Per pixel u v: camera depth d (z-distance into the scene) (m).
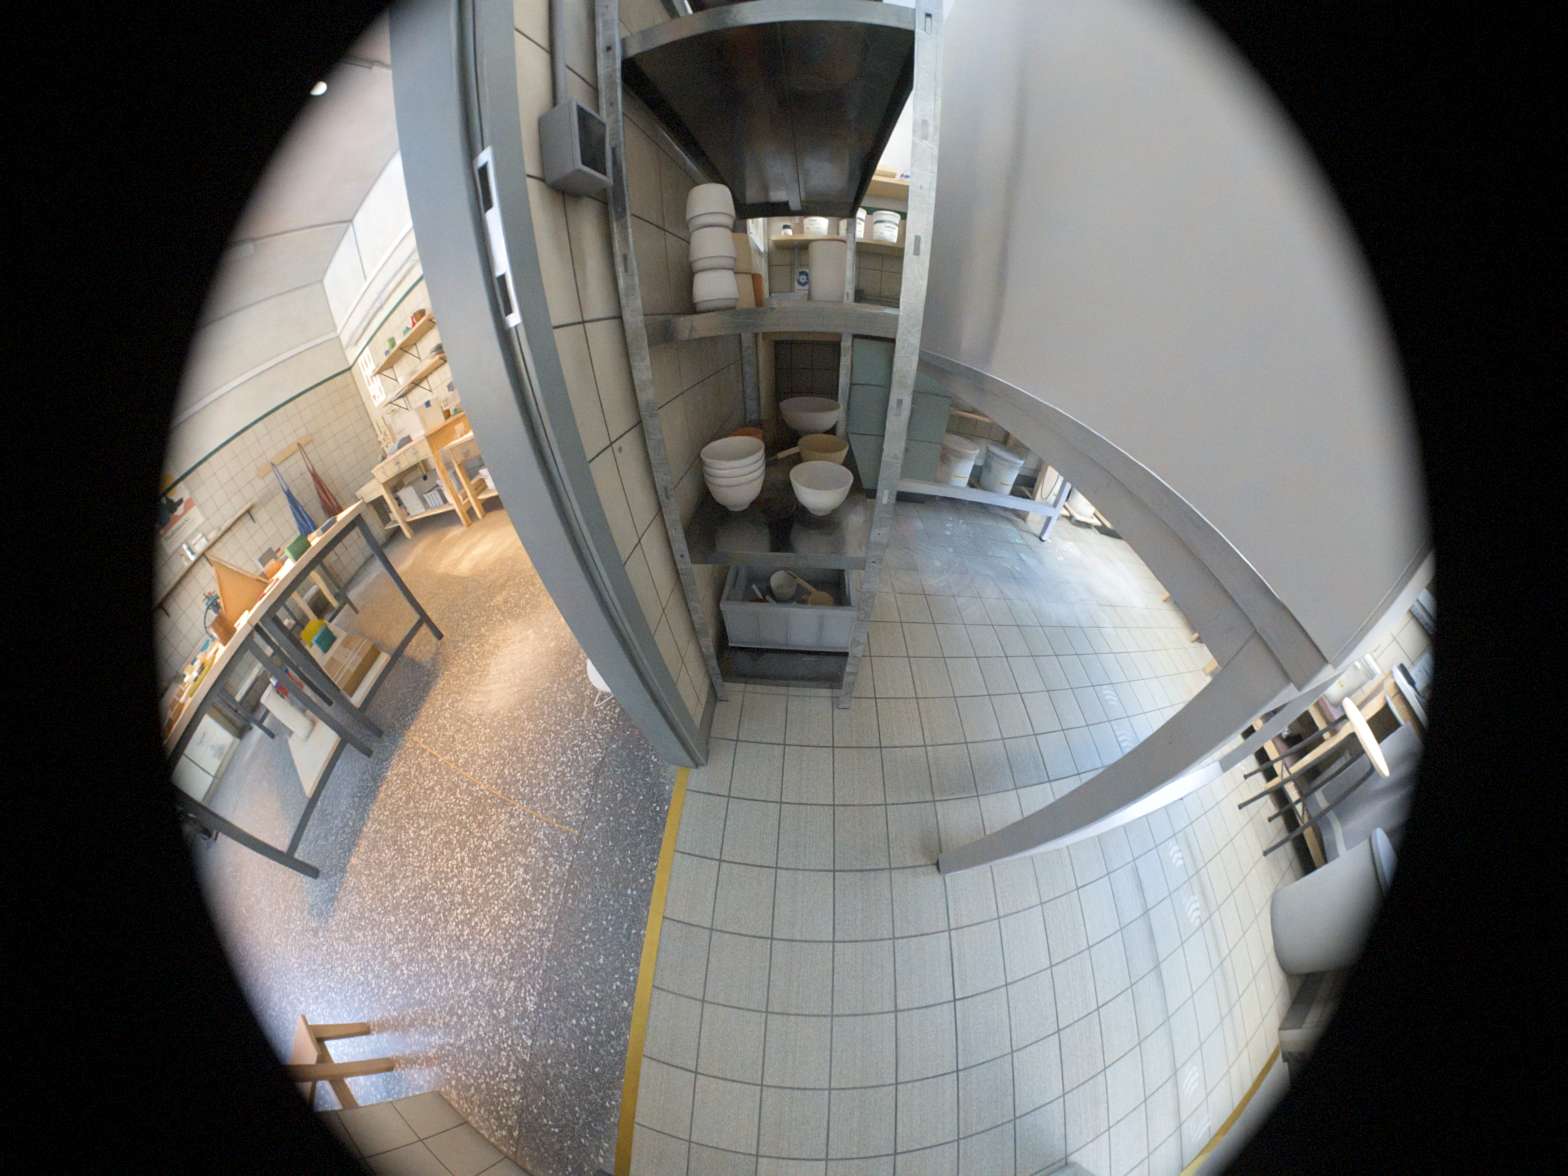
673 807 0.730
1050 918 0.469
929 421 1.450
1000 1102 0.214
